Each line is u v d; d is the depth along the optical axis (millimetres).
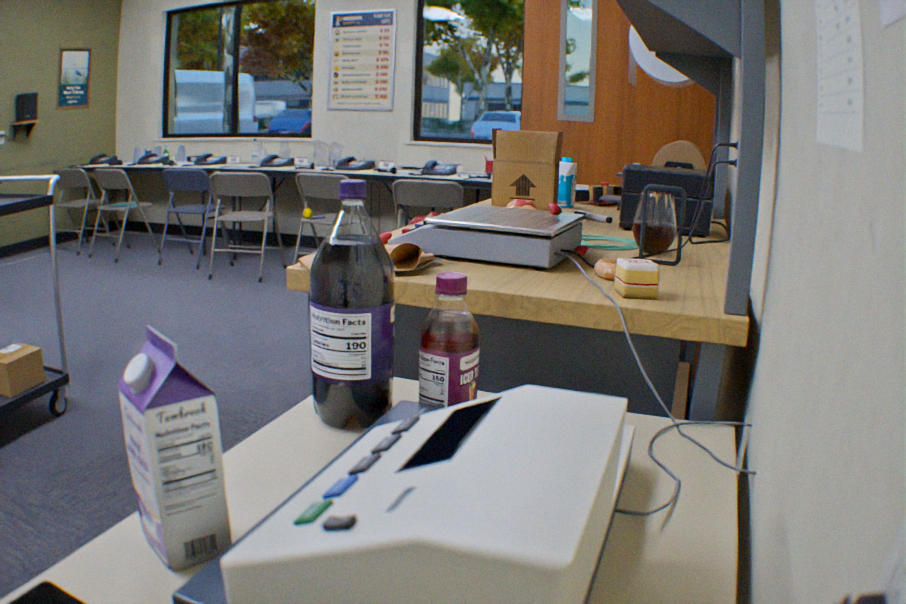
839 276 477
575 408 589
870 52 372
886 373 320
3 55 5025
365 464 570
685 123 3013
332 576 427
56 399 2530
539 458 498
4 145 5306
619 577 611
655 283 1062
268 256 5801
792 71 784
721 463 831
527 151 1783
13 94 5280
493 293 1087
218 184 4907
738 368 1286
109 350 3376
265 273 5190
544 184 1797
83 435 2427
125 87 6572
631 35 2314
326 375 892
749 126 924
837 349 457
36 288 4516
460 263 1277
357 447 651
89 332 3636
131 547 610
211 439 590
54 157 5962
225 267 5349
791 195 781
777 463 648
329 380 892
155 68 6393
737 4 901
